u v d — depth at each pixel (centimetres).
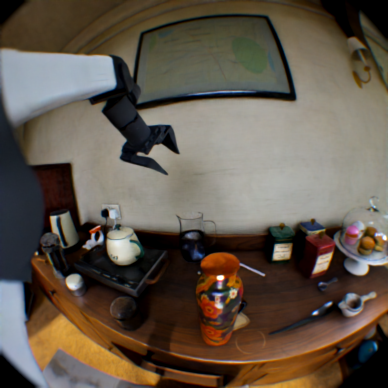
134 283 35.9
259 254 51.2
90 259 46.0
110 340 31.9
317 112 41.4
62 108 82.2
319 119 41.7
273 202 53.9
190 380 31.7
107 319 24.4
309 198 48.8
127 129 25.3
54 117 87.3
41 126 98.0
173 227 68.1
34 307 59.1
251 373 16.4
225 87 50.3
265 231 56.5
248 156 54.1
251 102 49.7
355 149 37.0
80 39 61.4
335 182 43.6
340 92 33.9
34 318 46.4
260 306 27.1
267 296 29.8
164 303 32.6
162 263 50.5
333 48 26.0
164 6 46.3
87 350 44.6
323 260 28.4
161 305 31.8
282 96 43.5
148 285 40.1
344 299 14.8
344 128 37.6
